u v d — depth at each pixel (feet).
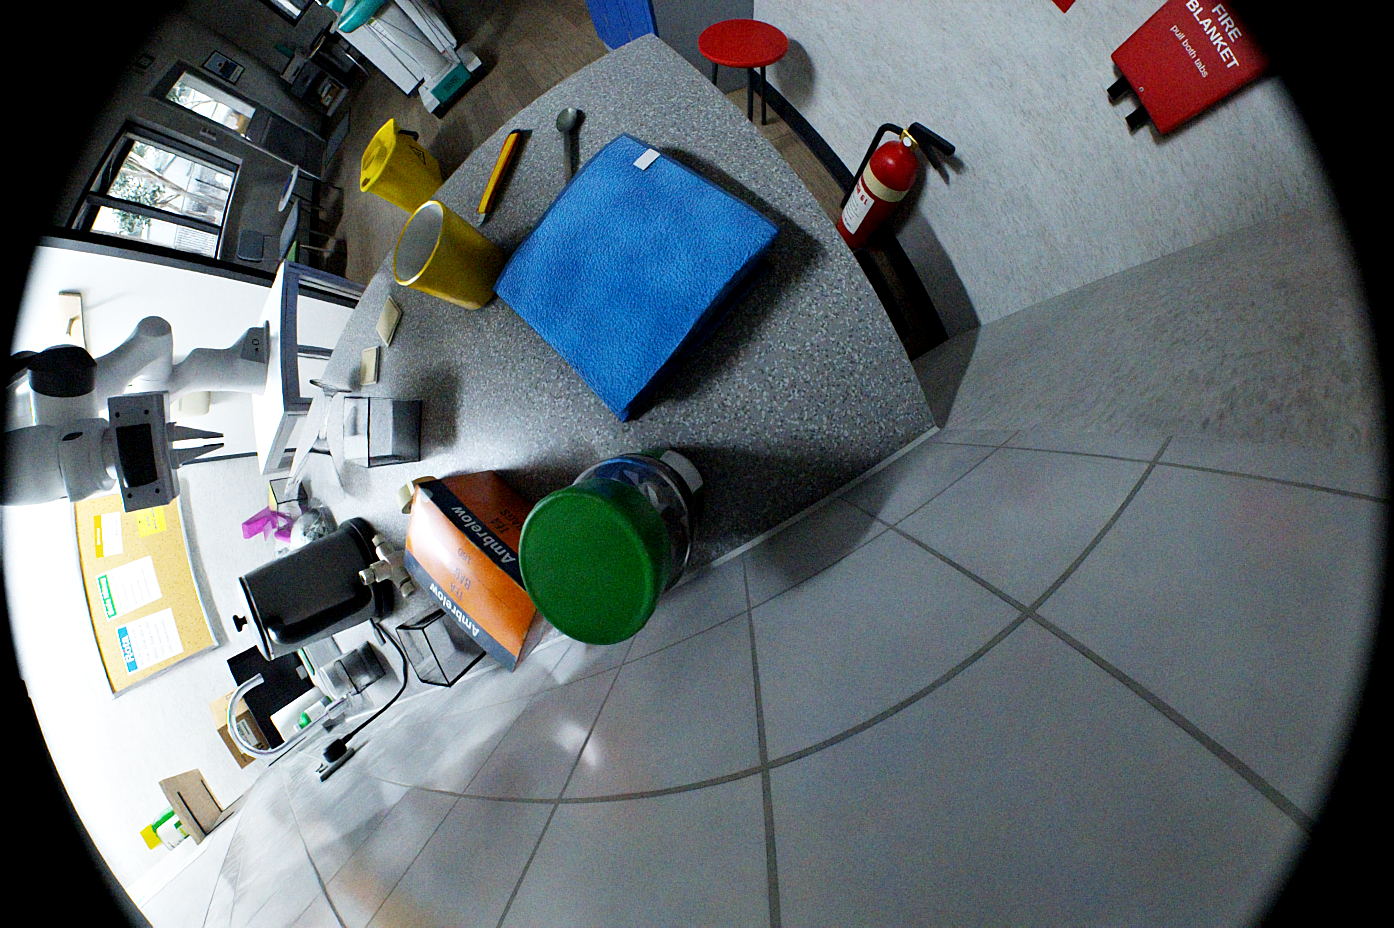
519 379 0.887
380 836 0.247
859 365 0.778
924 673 0.237
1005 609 0.221
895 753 0.187
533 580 0.373
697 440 0.860
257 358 0.995
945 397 1.071
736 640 0.500
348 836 0.232
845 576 0.482
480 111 3.143
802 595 0.511
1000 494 0.365
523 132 0.731
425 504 0.629
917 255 2.651
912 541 0.439
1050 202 0.932
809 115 2.493
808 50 1.666
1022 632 0.187
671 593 0.889
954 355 1.774
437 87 2.472
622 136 0.610
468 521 0.670
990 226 1.568
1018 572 0.240
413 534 0.651
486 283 0.776
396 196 2.851
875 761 0.192
